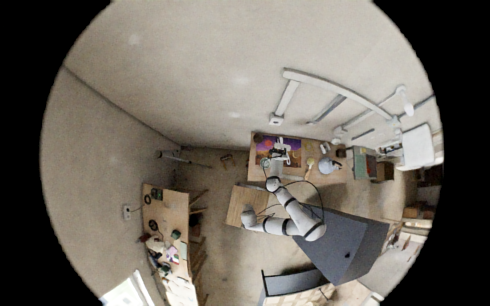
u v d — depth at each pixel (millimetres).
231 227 1686
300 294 789
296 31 214
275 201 1749
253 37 268
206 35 259
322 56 275
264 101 639
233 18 199
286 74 393
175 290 773
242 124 975
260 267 1523
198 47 307
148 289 579
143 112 773
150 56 296
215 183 1815
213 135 1304
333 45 211
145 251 862
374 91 297
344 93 389
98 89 343
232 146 1708
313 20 154
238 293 1379
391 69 130
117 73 309
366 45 132
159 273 829
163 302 656
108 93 426
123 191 753
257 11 170
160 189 1024
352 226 628
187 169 1860
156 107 719
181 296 750
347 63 252
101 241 348
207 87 548
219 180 1823
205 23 211
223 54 348
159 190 999
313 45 245
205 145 1779
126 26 108
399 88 160
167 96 604
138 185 972
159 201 1001
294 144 1082
